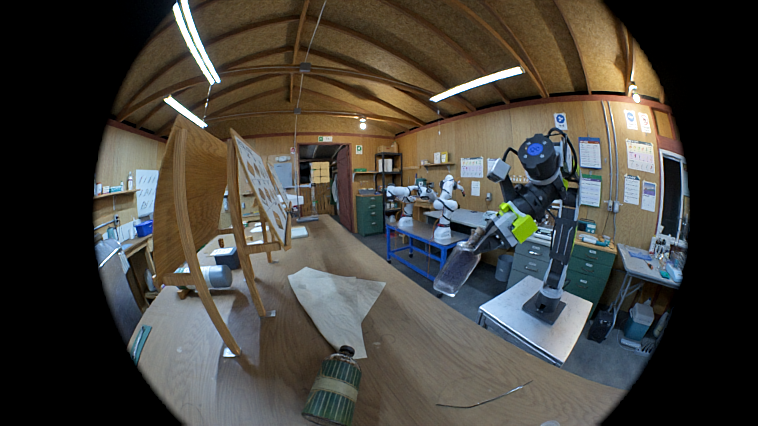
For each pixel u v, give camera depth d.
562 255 0.371
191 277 0.179
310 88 2.698
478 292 1.799
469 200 2.699
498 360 0.255
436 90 2.268
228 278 0.452
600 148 0.921
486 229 0.314
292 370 0.241
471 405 0.168
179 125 0.137
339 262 0.783
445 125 2.897
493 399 0.165
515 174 1.978
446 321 0.412
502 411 0.133
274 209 0.500
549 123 1.428
